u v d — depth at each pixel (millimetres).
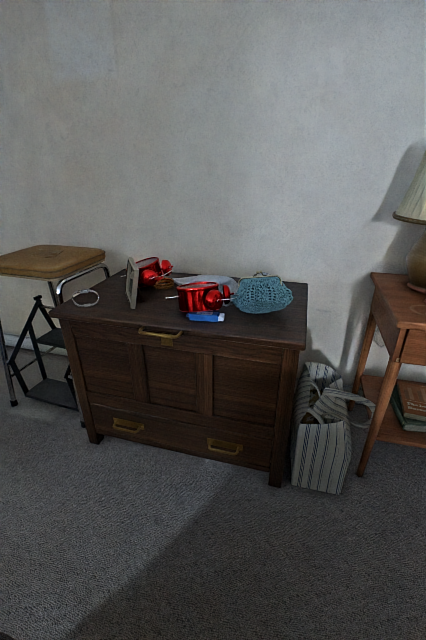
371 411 1076
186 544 869
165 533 897
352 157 1016
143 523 923
